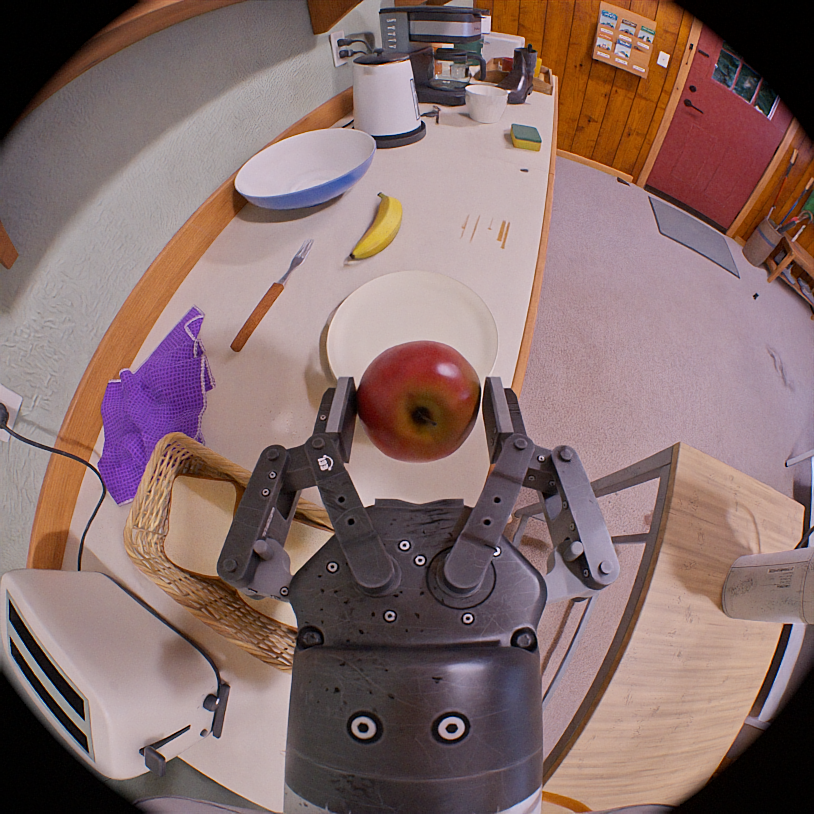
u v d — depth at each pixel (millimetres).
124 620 241
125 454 367
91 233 298
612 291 1545
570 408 1327
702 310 1499
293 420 399
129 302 406
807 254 1224
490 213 519
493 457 150
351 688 57
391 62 438
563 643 988
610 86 1326
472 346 398
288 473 132
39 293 247
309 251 502
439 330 412
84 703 107
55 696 100
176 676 214
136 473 378
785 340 1410
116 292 389
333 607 91
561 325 1474
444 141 631
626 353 1409
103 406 389
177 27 191
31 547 262
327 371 420
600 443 1265
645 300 1523
